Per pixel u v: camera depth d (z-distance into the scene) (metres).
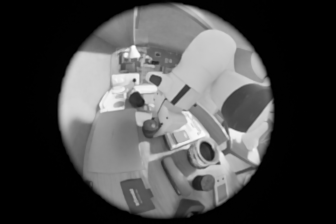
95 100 0.296
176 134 0.229
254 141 0.207
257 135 0.193
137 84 0.700
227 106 0.081
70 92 0.093
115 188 0.088
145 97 0.474
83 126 0.168
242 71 0.877
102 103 0.303
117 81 0.564
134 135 0.240
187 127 0.282
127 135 0.232
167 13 0.540
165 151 0.238
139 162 0.169
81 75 0.140
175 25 1.006
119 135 0.221
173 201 0.093
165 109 0.155
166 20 0.815
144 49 3.792
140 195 0.090
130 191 0.092
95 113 0.291
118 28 0.137
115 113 0.299
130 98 0.376
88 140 0.162
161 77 0.124
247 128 0.052
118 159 0.154
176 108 0.150
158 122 0.349
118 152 0.172
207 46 0.061
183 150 0.252
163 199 0.098
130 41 0.374
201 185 0.109
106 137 0.194
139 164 0.164
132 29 0.180
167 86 0.123
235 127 0.071
